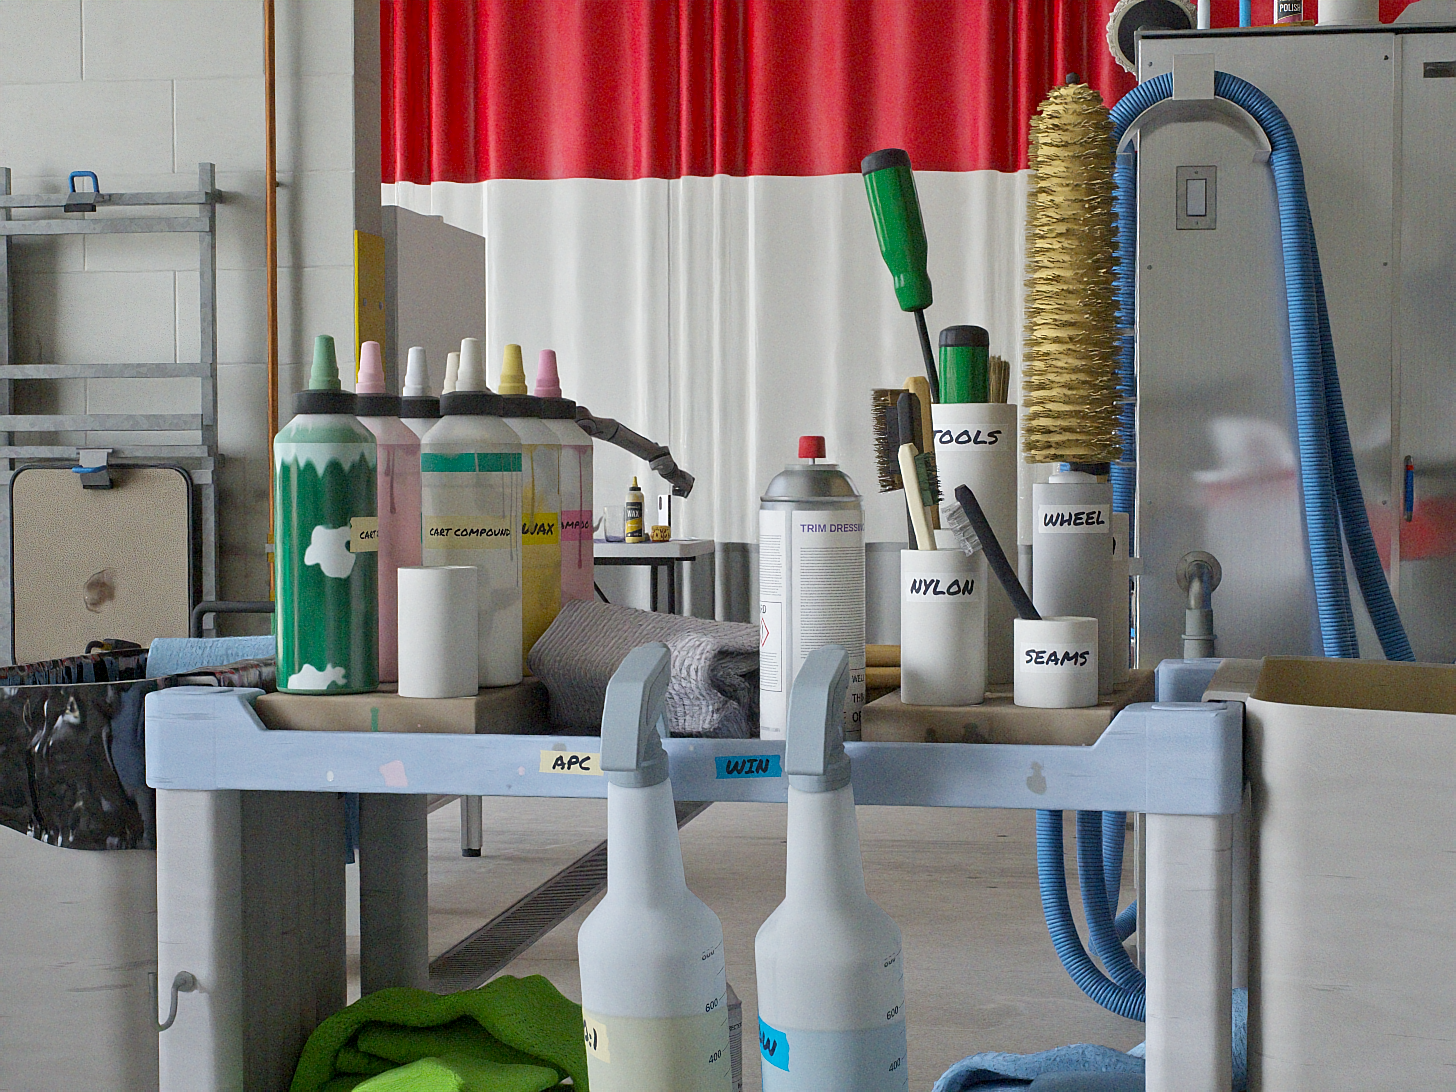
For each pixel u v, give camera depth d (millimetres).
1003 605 1692
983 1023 4766
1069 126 1593
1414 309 4793
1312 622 4839
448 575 1603
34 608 5650
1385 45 4785
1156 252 4860
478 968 5312
